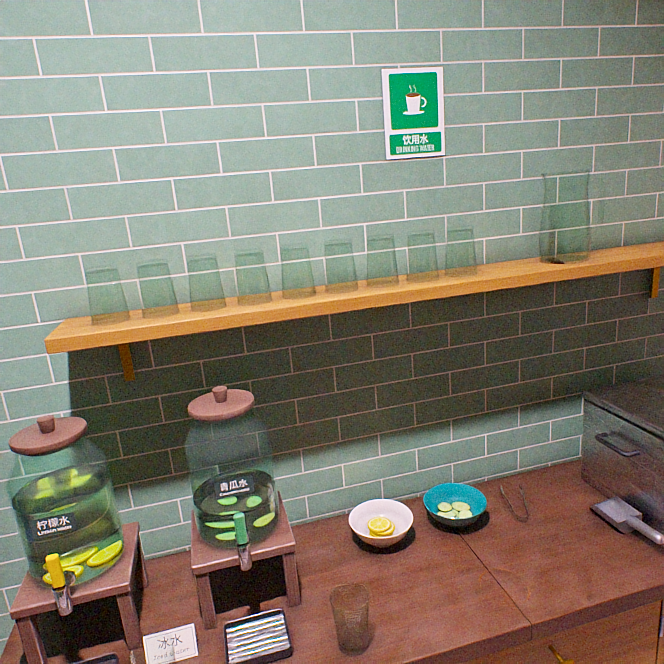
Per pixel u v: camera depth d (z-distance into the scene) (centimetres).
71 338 92.1
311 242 117.0
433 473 140.1
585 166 129.8
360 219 118.6
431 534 125.2
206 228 110.7
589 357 144.1
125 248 107.6
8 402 108.9
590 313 140.7
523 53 119.0
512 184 126.0
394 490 138.3
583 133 127.5
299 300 104.8
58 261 105.0
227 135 107.4
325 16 106.7
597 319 141.7
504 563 113.9
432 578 111.4
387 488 137.6
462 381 135.6
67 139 100.4
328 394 126.9
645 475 119.4
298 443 128.0
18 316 105.5
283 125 109.7
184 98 103.8
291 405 125.1
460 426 138.8
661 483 115.3
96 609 111.0
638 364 149.0
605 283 139.6
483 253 128.4
